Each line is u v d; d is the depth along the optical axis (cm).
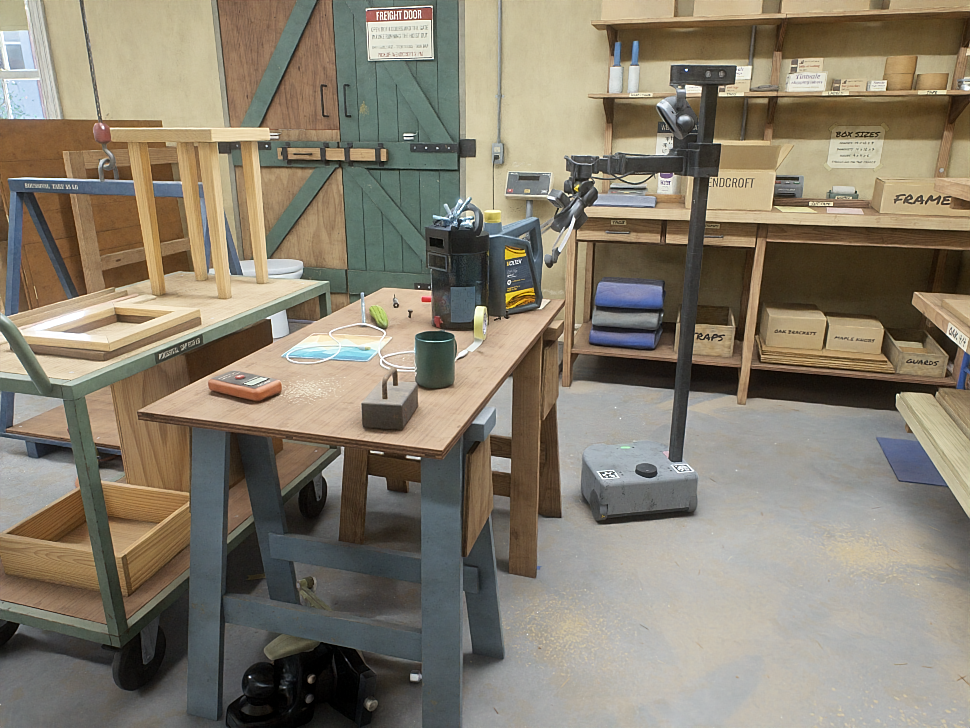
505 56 393.5
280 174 454.2
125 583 164.2
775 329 340.1
